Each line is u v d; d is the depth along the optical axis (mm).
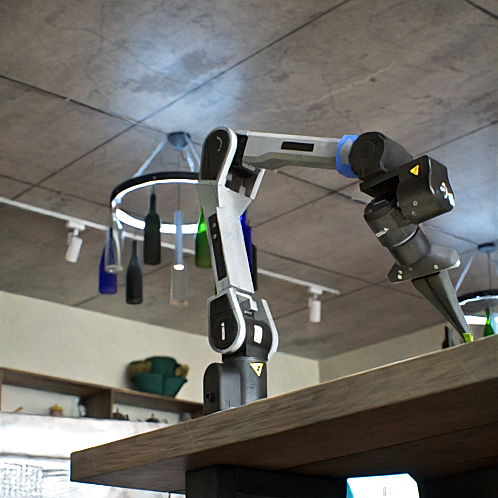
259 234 6542
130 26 4417
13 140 5315
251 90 4940
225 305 1617
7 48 4531
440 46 4622
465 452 1534
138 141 5375
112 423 2471
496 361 1149
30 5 4243
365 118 5217
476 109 5153
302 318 8077
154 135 5321
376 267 7119
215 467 1551
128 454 1582
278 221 6365
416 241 1520
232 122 5221
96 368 7704
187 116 5152
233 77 4828
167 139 5332
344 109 5129
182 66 4726
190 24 4419
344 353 8970
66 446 2414
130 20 4375
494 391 1202
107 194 5946
